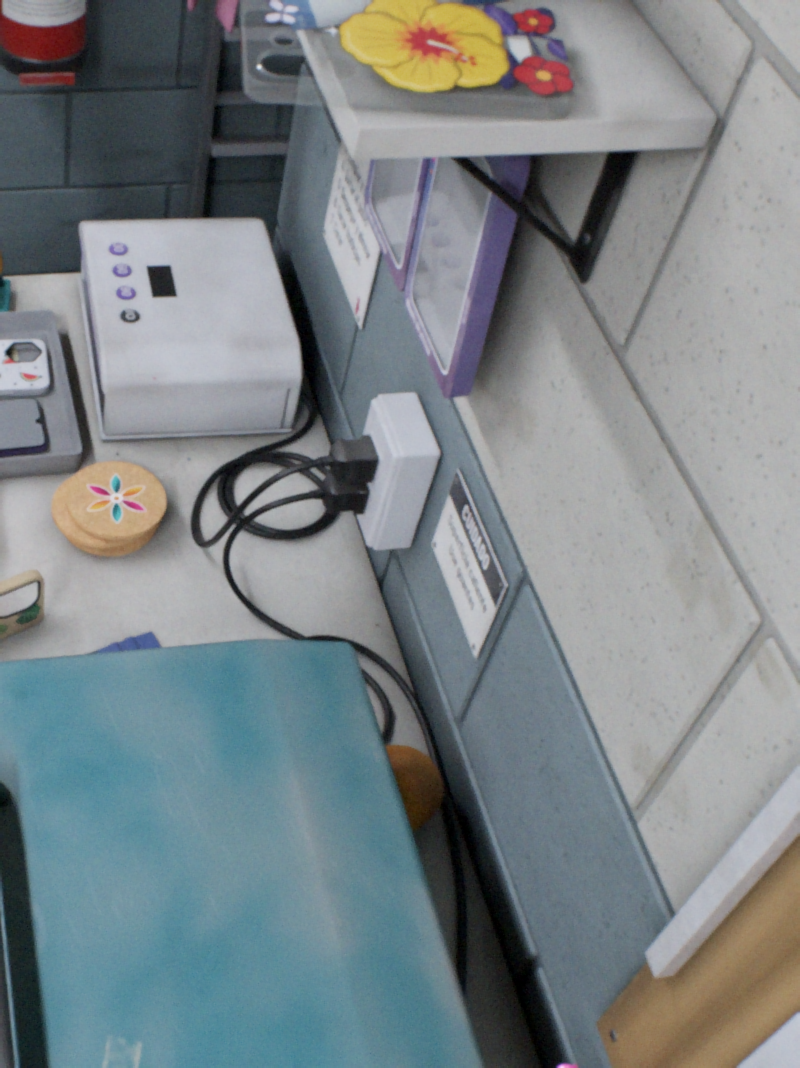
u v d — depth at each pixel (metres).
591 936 0.900
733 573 0.707
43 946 0.808
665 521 0.766
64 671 0.936
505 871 1.039
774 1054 0.670
